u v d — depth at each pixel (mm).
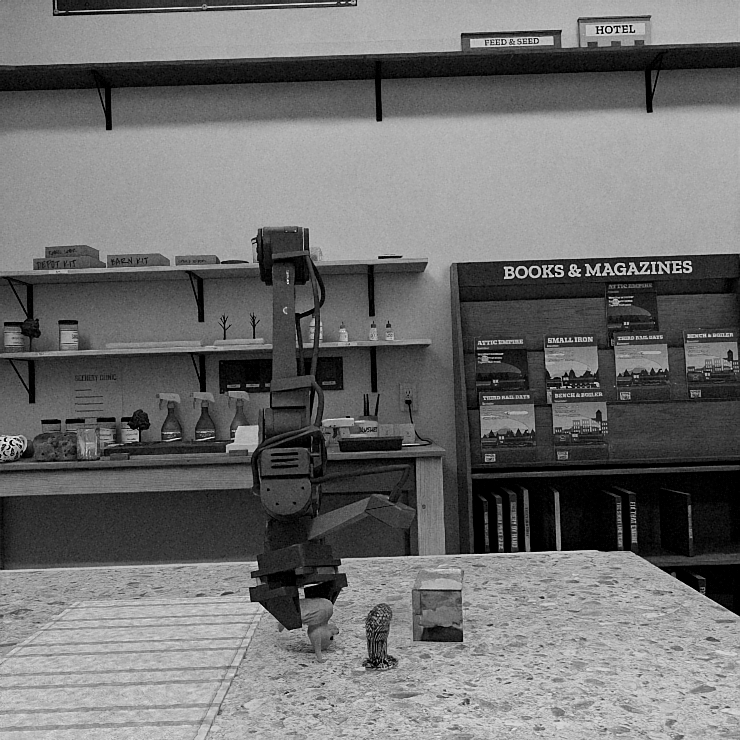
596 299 3041
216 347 2868
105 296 3115
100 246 3121
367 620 808
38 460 2535
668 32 3143
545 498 3078
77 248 2935
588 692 724
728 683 734
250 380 3092
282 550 838
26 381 3105
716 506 3076
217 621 979
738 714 666
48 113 3136
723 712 670
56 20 3147
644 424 2853
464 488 2855
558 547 2819
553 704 699
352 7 3147
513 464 2793
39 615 1046
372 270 3006
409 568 1251
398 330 3110
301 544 833
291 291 1100
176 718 687
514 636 893
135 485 2475
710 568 3069
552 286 3102
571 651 836
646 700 701
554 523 2849
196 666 818
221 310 3113
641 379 2935
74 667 827
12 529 3088
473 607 1016
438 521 2471
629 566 1216
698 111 3134
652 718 663
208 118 3135
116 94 3138
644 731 639
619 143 3130
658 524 3075
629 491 2870
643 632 892
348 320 3111
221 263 2967
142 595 1134
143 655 858
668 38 3143
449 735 643
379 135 3132
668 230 3120
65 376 3106
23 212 3125
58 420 2988
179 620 989
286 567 820
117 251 3120
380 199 3125
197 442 2714
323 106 3136
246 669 814
